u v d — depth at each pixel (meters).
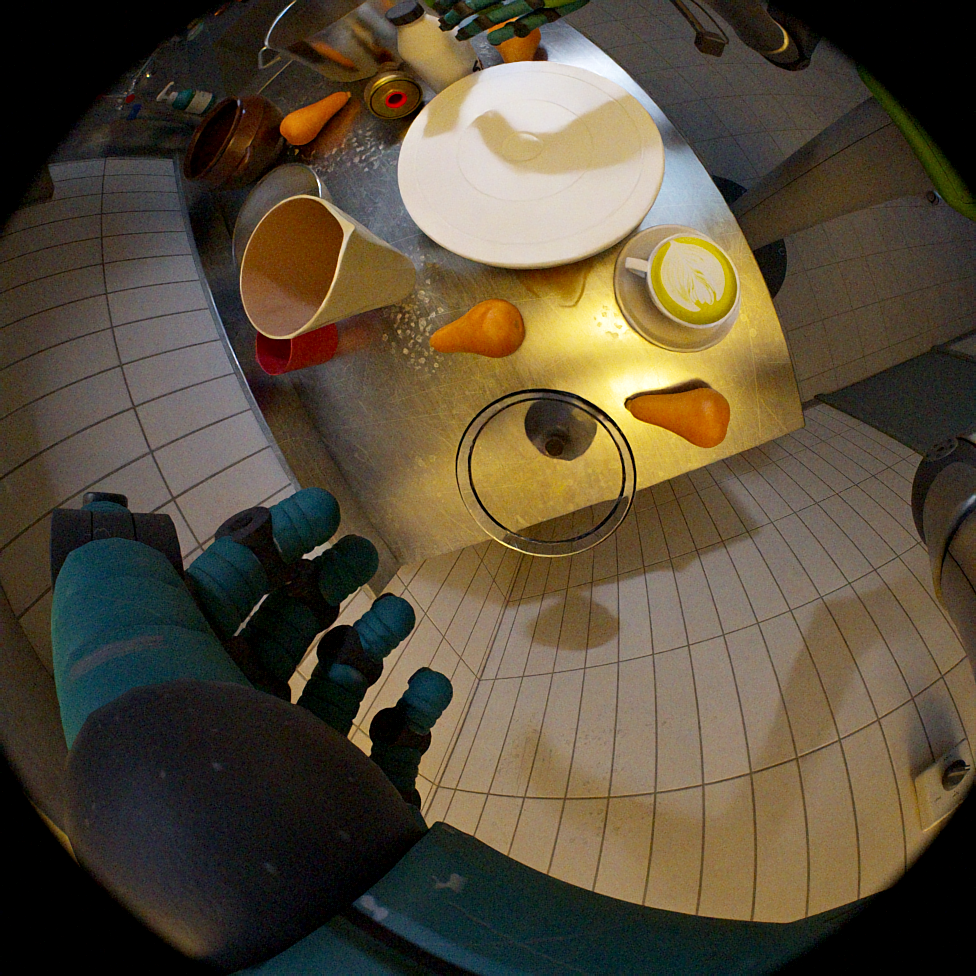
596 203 0.244
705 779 0.299
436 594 0.701
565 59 0.193
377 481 0.542
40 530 0.126
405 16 0.083
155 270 0.284
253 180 0.332
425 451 0.496
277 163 0.329
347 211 0.361
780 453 0.840
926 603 0.225
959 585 0.051
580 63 0.193
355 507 0.560
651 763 0.368
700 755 0.337
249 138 0.233
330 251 0.312
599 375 0.391
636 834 0.274
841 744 0.202
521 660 0.714
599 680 0.566
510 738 0.531
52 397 0.148
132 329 0.259
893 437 0.524
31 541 0.112
